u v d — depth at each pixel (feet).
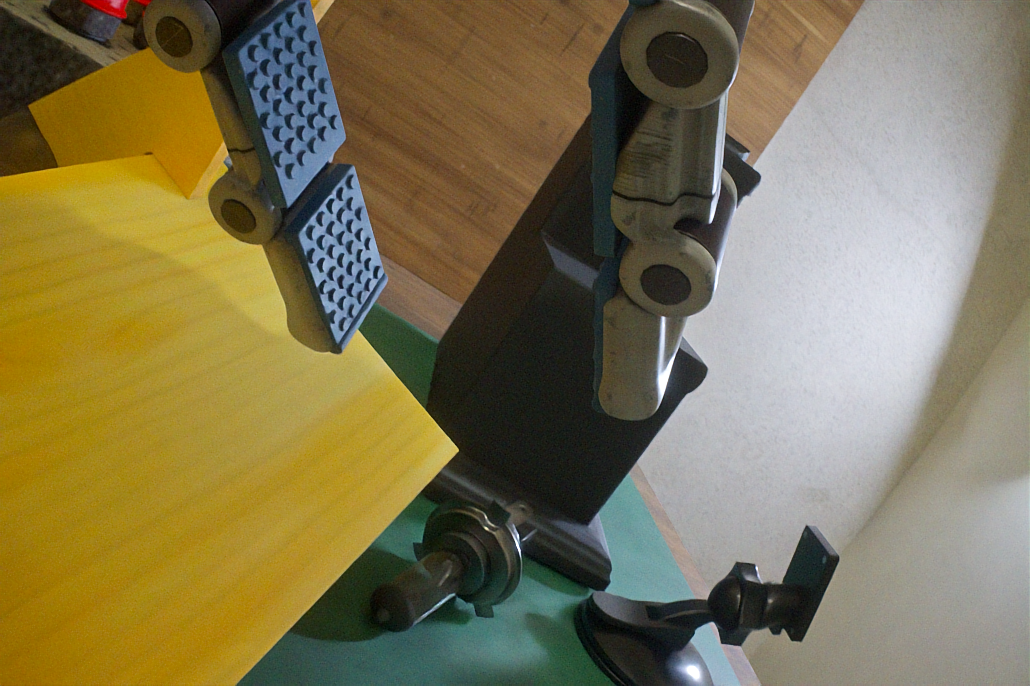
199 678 0.451
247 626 0.507
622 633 1.141
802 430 2.927
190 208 0.750
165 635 0.453
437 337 2.069
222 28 0.438
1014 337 2.872
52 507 0.446
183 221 0.730
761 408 2.869
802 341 2.802
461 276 2.502
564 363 1.264
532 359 1.261
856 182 2.629
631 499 1.856
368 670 0.812
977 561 2.534
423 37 2.249
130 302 0.612
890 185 2.649
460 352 1.565
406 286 2.306
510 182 2.425
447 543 0.991
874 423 2.969
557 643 1.098
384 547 1.050
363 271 0.610
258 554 0.557
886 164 2.621
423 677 0.858
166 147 0.748
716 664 1.336
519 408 1.282
